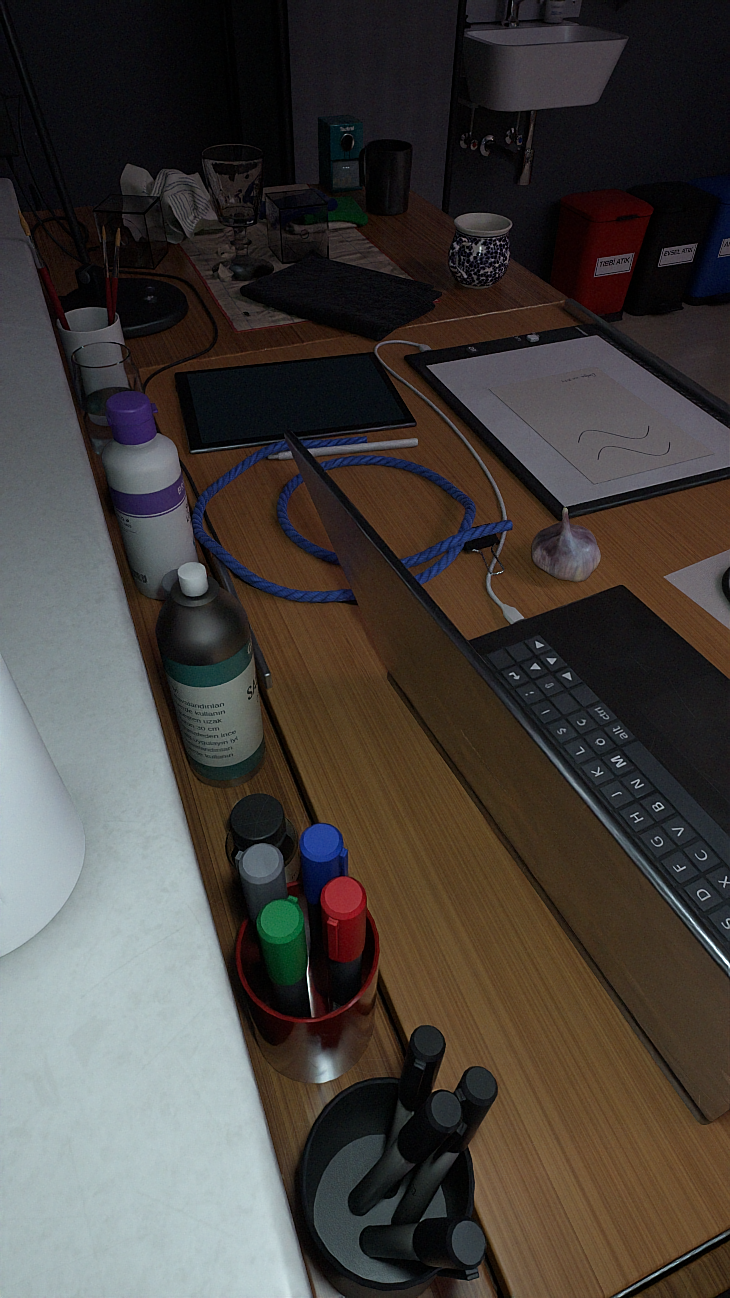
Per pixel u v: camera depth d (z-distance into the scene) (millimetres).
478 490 743
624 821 470
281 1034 329
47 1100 224
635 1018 385
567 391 868
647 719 527
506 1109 373
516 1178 353
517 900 448
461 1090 251
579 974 418
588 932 370
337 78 1839
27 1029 237
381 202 1305
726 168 2913
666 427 814
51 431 486
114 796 296
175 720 539
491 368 907
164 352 944
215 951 256
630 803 479
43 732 318
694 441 794
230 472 743
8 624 363
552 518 712
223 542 681
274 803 418
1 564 393
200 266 1144
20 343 573
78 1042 235
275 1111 371
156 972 250
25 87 851
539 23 2288
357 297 1034
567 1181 353
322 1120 289
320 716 543
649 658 568
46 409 505
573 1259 334
